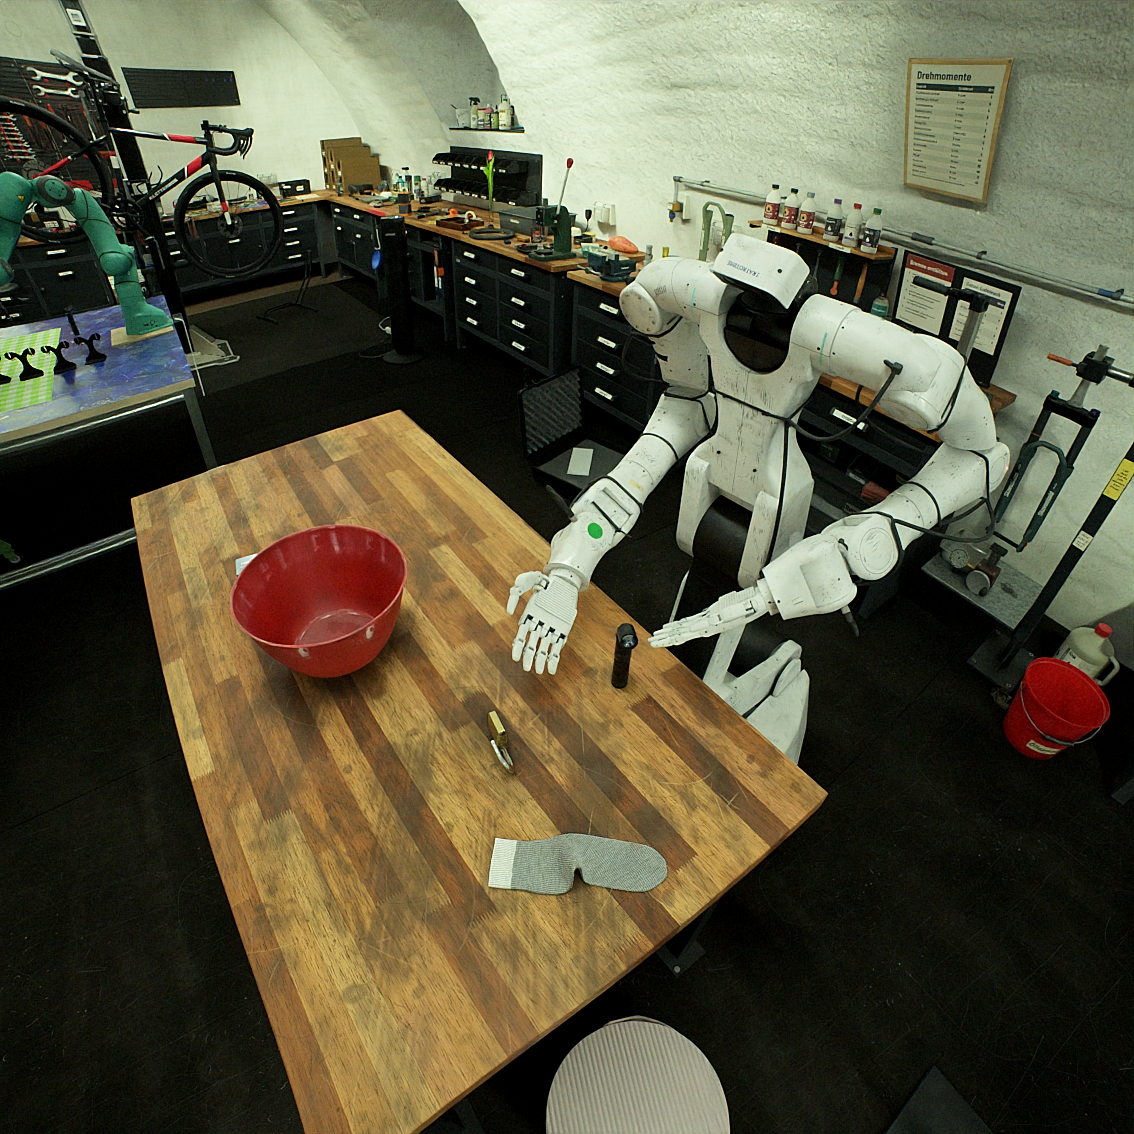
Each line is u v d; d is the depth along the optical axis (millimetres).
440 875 732
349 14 3925
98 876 1405
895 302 2283
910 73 1701
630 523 1071
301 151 5605
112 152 2914
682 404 1167
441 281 4143
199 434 2208
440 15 3876
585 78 2925
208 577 1139
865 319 747
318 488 1391
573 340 3184
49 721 1762
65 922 1313
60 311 4566
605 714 943
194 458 3084
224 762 831
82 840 1475
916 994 1283
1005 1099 1126
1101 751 1826
